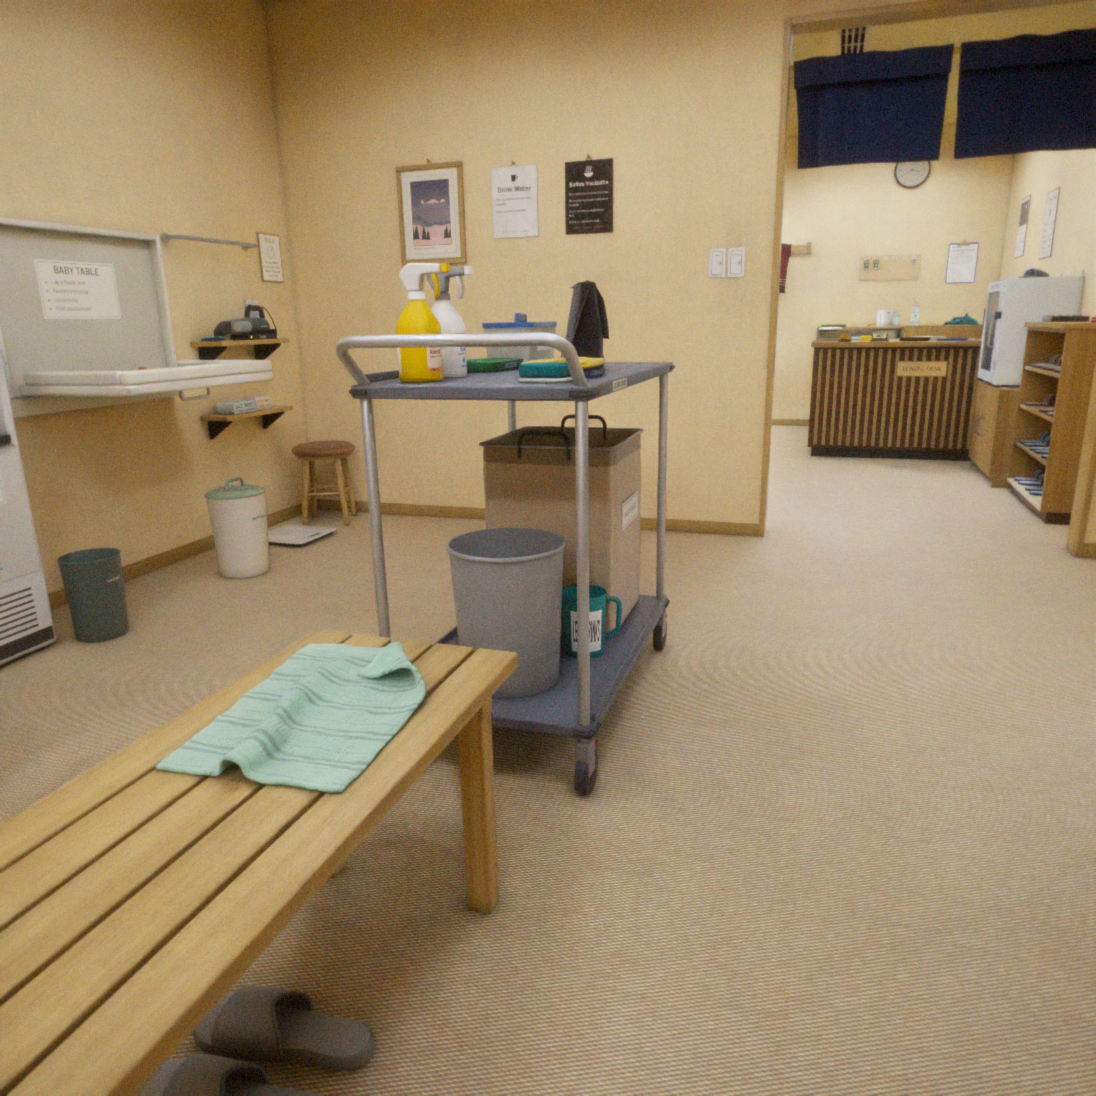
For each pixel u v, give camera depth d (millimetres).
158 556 3408
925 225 6715
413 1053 1119
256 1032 1100
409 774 1009
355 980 1247
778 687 2206
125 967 701
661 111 3378
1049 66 3083
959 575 3114
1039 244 5429
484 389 1532
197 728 1121
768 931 1329
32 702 2204
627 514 2144
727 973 1246
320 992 1225
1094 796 1677
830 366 5605
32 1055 617
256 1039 1098
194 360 3290
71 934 741
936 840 1550
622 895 1421
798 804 1675
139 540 3313
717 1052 1111
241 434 3854
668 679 2270
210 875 819
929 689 2175
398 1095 1058
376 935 1338
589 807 1680
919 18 3095
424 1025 1164
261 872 822
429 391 1569
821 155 3415
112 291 3089
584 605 1598
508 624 1740
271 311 3998
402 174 3792
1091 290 4270
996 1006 1173
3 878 819
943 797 1687
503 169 3644
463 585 1751
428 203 3789
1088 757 1825
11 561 2421
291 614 2842
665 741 1937
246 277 3809
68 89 2859
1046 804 1654
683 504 3799
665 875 1470
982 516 4009
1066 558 3300
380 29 3656
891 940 1304
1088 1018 1148
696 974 1245
